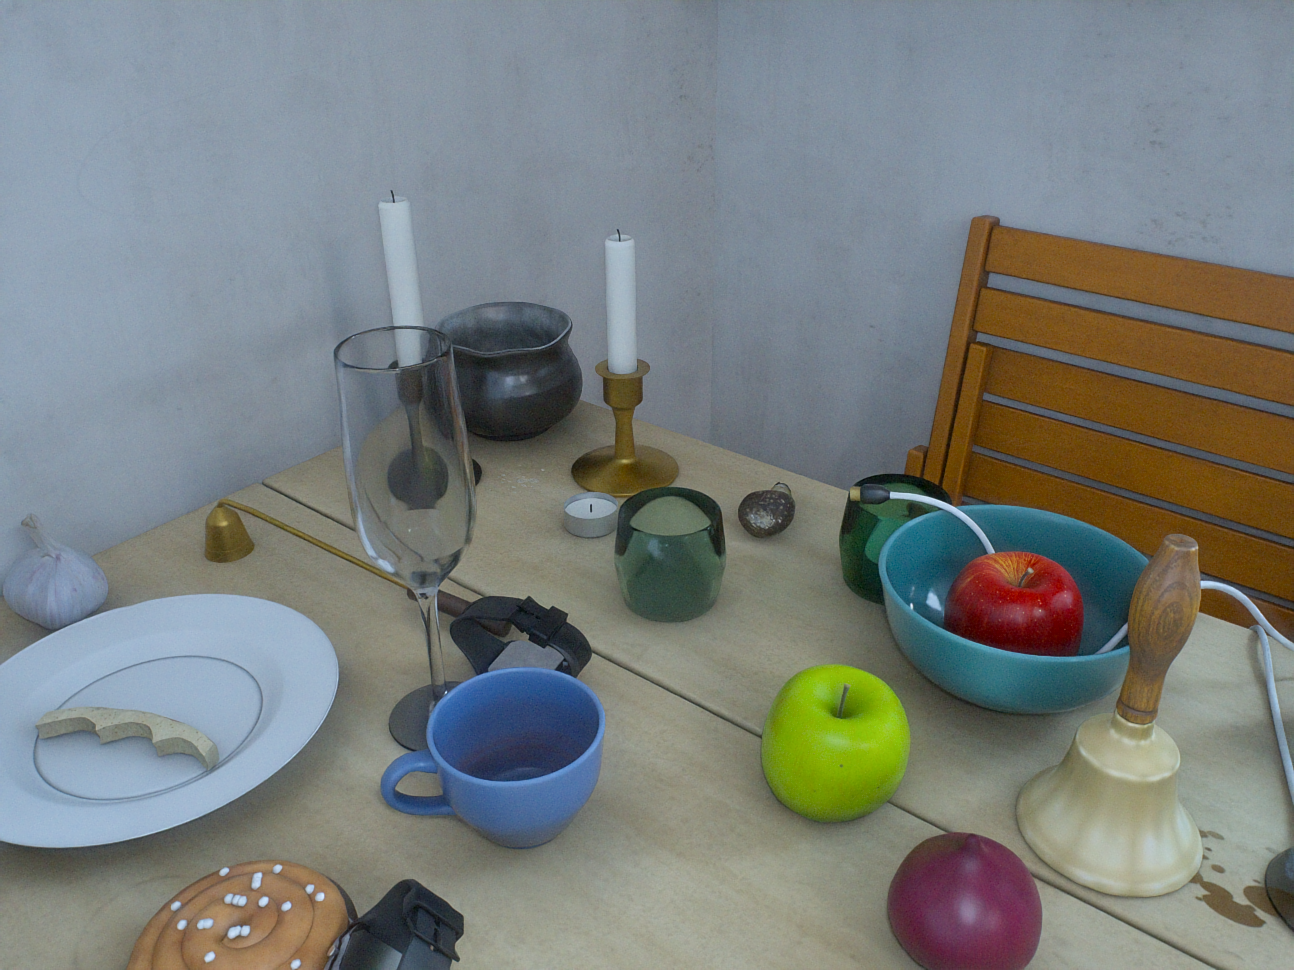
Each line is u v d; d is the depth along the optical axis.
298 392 0.890
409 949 0.419
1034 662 0.539
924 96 1.046
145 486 0.811
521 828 0.499
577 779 0.498
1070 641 0.588
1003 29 0.977
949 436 1.109
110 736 0.585
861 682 0.541
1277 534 0.996
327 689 0.604
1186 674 0.634
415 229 0.931
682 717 0.608
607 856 0.525
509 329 0.936
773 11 1.110
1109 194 0.975
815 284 1.203
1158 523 1.017
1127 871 0.499
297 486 0.840
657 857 0.524
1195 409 0.972
